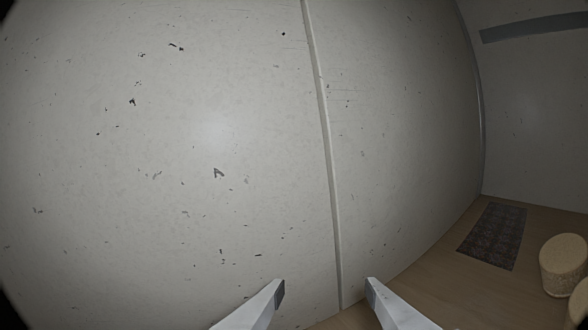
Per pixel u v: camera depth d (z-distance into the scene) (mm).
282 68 210
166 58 150
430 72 368
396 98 307
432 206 423
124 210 144
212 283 193
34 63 62
